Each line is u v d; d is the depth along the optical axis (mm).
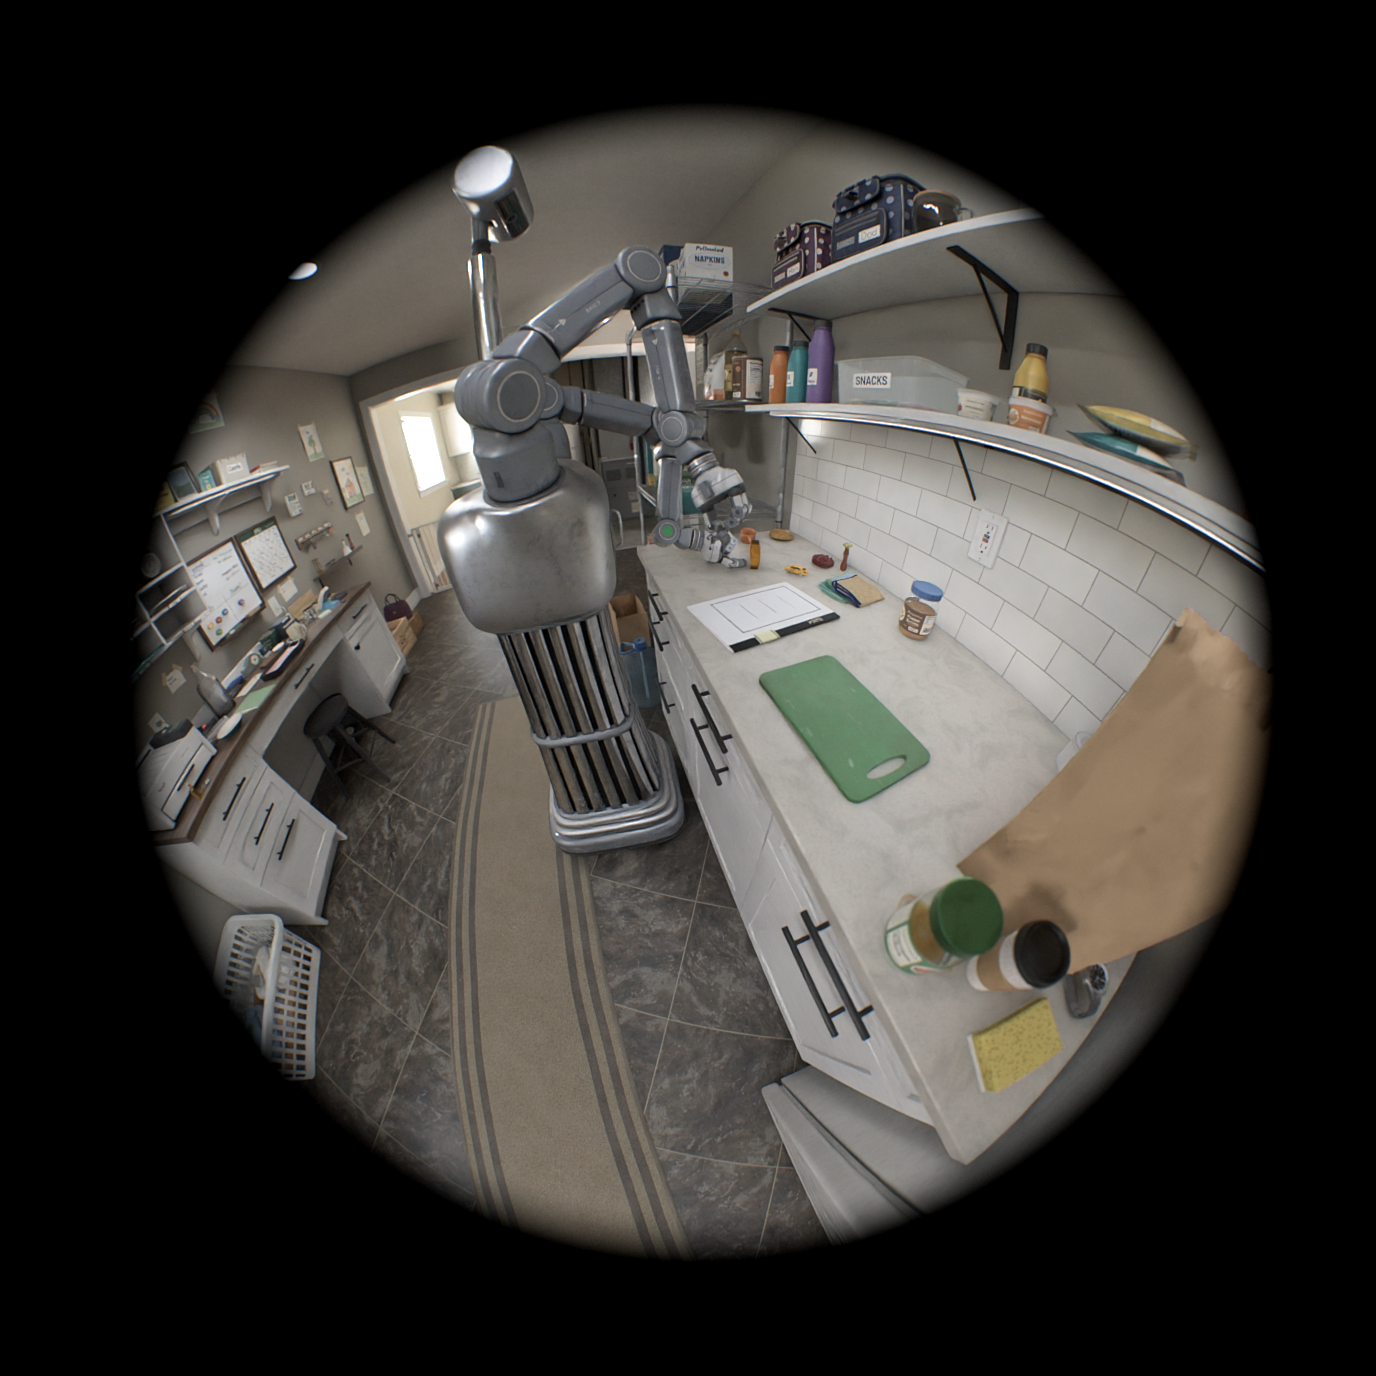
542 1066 643
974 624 649
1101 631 375
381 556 2406
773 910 648
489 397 333
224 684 784
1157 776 126
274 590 1161
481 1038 673
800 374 730
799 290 526
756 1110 573
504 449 409
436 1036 640
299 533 1349
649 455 1640
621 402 704
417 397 2876
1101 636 376
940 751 473
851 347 690
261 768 728
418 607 2974
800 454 1079
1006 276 234
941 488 627
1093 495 325
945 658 655
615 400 695
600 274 330
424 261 692
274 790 774
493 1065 614
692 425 541
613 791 1079
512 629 652
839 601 830
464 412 368
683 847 1263
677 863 1213
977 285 299
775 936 673
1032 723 501
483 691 1957
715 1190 380
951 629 716
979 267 242
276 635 1109
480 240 265
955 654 666
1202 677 91
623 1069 668
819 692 568
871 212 284
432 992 752
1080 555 382
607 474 4179
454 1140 387
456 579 548
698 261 678
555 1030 738
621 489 4379
